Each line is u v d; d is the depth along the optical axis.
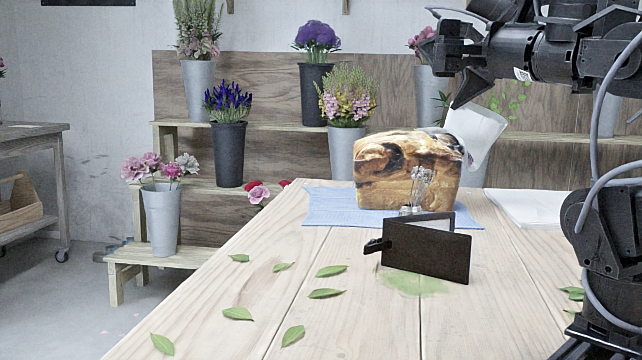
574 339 0.499
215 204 3.396
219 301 0.612
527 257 0.777
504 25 0.575
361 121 2.608
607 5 0.467
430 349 0.517
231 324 0.558
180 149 3.363
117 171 3.472
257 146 3.276
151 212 2.557
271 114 3.222
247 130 3.266
